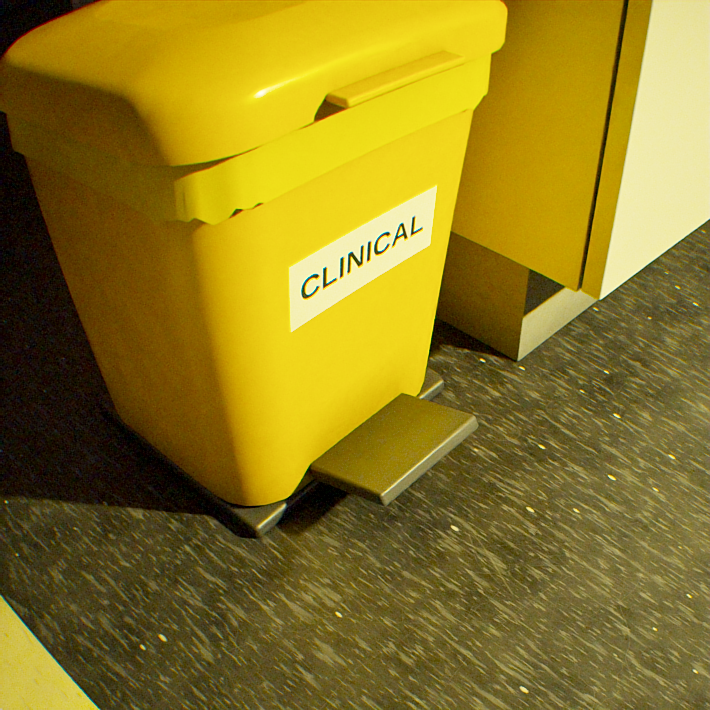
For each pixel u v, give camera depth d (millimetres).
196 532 624
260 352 497
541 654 586
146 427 630
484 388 731
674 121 573
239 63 349
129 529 621
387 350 612
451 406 716
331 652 575
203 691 550
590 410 725
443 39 419
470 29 429
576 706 565
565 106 547
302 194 432
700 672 586
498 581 618
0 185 936
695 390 752
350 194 465
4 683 536
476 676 573
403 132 456
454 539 637
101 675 548
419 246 557
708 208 728
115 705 537
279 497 621
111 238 452
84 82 357
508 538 641
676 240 709
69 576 592
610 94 521
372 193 480
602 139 550
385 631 588
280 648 574
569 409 724
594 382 746
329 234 474
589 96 530
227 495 612
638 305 819
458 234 696
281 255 452
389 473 597
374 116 429
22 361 726
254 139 366
